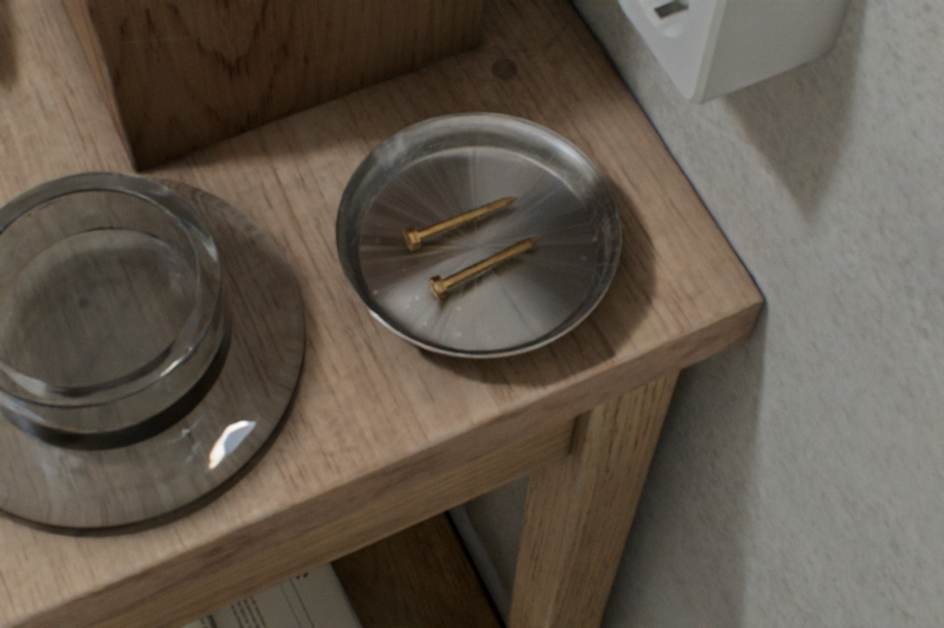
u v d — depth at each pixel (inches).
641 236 23.53
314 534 25.68
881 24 17.45
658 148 24.38
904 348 19.80
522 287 22.47
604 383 22.83
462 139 23.61
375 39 23.88
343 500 21.91
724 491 28.17
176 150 23.86
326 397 22.02
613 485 29.62
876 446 21.61
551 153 23.38
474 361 22.37
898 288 19.37
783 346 23.34
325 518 22.15
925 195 17.94
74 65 24.98
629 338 22.62
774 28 17.60
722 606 30.76
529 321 22.18
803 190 20.81
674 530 31.87
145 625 25.58
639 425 27.47
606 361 22.42
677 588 33.20
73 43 25.21
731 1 16.69
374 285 22.43
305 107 24.49
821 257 21.05
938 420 19.65
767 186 21.80
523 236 22.92
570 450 28.11
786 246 21.95
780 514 25.99
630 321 22.77
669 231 23.59
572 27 25.61
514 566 48.97
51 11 25.55
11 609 20.30
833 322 21.45
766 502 26.40
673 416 29.27
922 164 17.75
